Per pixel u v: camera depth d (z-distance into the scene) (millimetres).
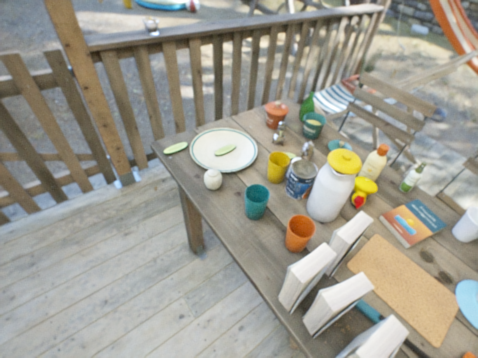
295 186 855
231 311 1321
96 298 1292
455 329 660
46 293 1282
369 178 968
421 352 596
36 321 1198
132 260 1442
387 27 5328
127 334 1204
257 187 800
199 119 1846
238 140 1068
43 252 1417
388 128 1446
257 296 1386
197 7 4495
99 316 1240
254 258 731
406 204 909
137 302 1300
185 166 946
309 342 603
